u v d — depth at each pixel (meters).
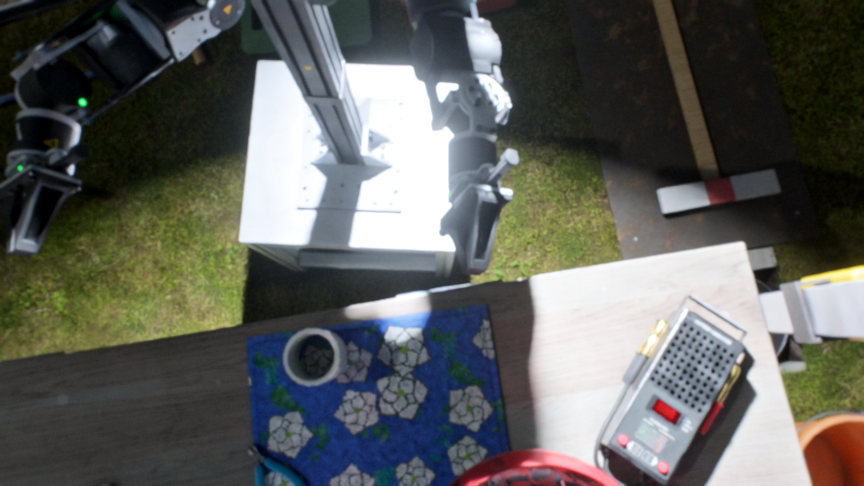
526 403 0.743
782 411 0.742
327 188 1.167
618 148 1.685
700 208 1.652
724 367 0.718
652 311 0.766
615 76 1.727
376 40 1.745
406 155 1.191
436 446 0.730
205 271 1.621
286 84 1.219
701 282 0.773
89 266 1.609
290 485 0.721
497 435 0.732
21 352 1.574
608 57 1.739
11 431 0.736
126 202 1.658
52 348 1.579
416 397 0.741
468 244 0.558
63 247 1.633
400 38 1.755
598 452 0.694
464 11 0.677
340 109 0.900
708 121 1.701
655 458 0.690
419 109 1.210
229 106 1.713
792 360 1.639
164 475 0.727
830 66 1.739
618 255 1.631
